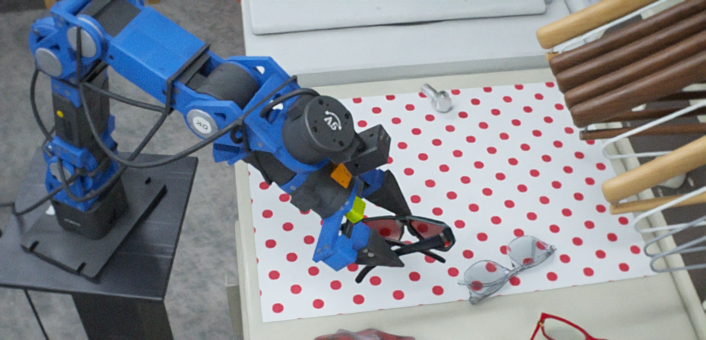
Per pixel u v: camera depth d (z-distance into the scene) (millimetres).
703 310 1098
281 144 885
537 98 1386
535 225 1222
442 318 1124
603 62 920
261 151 905
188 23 2928
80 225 1173
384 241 953
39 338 2138
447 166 1290
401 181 1270
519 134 1334
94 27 880
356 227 940
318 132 858
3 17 2951
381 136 912
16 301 2206
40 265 1167
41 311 2189
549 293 1151
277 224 1216
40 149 1305
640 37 930
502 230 1216
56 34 904
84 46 894
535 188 1266
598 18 971
